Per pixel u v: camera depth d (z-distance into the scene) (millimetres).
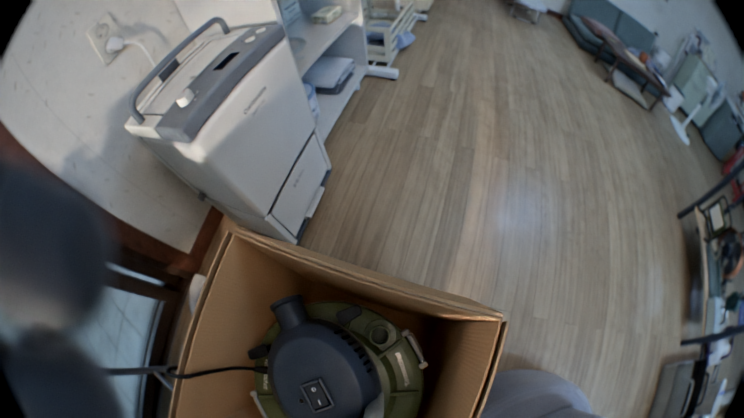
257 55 352
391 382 382
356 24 794
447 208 817
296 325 385
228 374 372
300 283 646
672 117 1024
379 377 375
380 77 1117
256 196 494
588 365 544
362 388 325
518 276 707
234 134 377
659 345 477
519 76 1110
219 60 334
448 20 1410
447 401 322
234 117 363
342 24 693
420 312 498
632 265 657
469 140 928
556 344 600
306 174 690
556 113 989
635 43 1137
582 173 843
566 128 948
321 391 316
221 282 332
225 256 332
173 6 341
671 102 1016
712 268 370
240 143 400
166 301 657
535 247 739
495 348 273
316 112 824
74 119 225
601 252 701
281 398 316
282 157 548
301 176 665
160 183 548
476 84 1074
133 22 261
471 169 873
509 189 831
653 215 726
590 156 878
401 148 926
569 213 776
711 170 793
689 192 743
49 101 135
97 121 293
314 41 650
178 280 744
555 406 386
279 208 600
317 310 456
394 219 813
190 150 310
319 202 855
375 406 303
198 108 284
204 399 297
